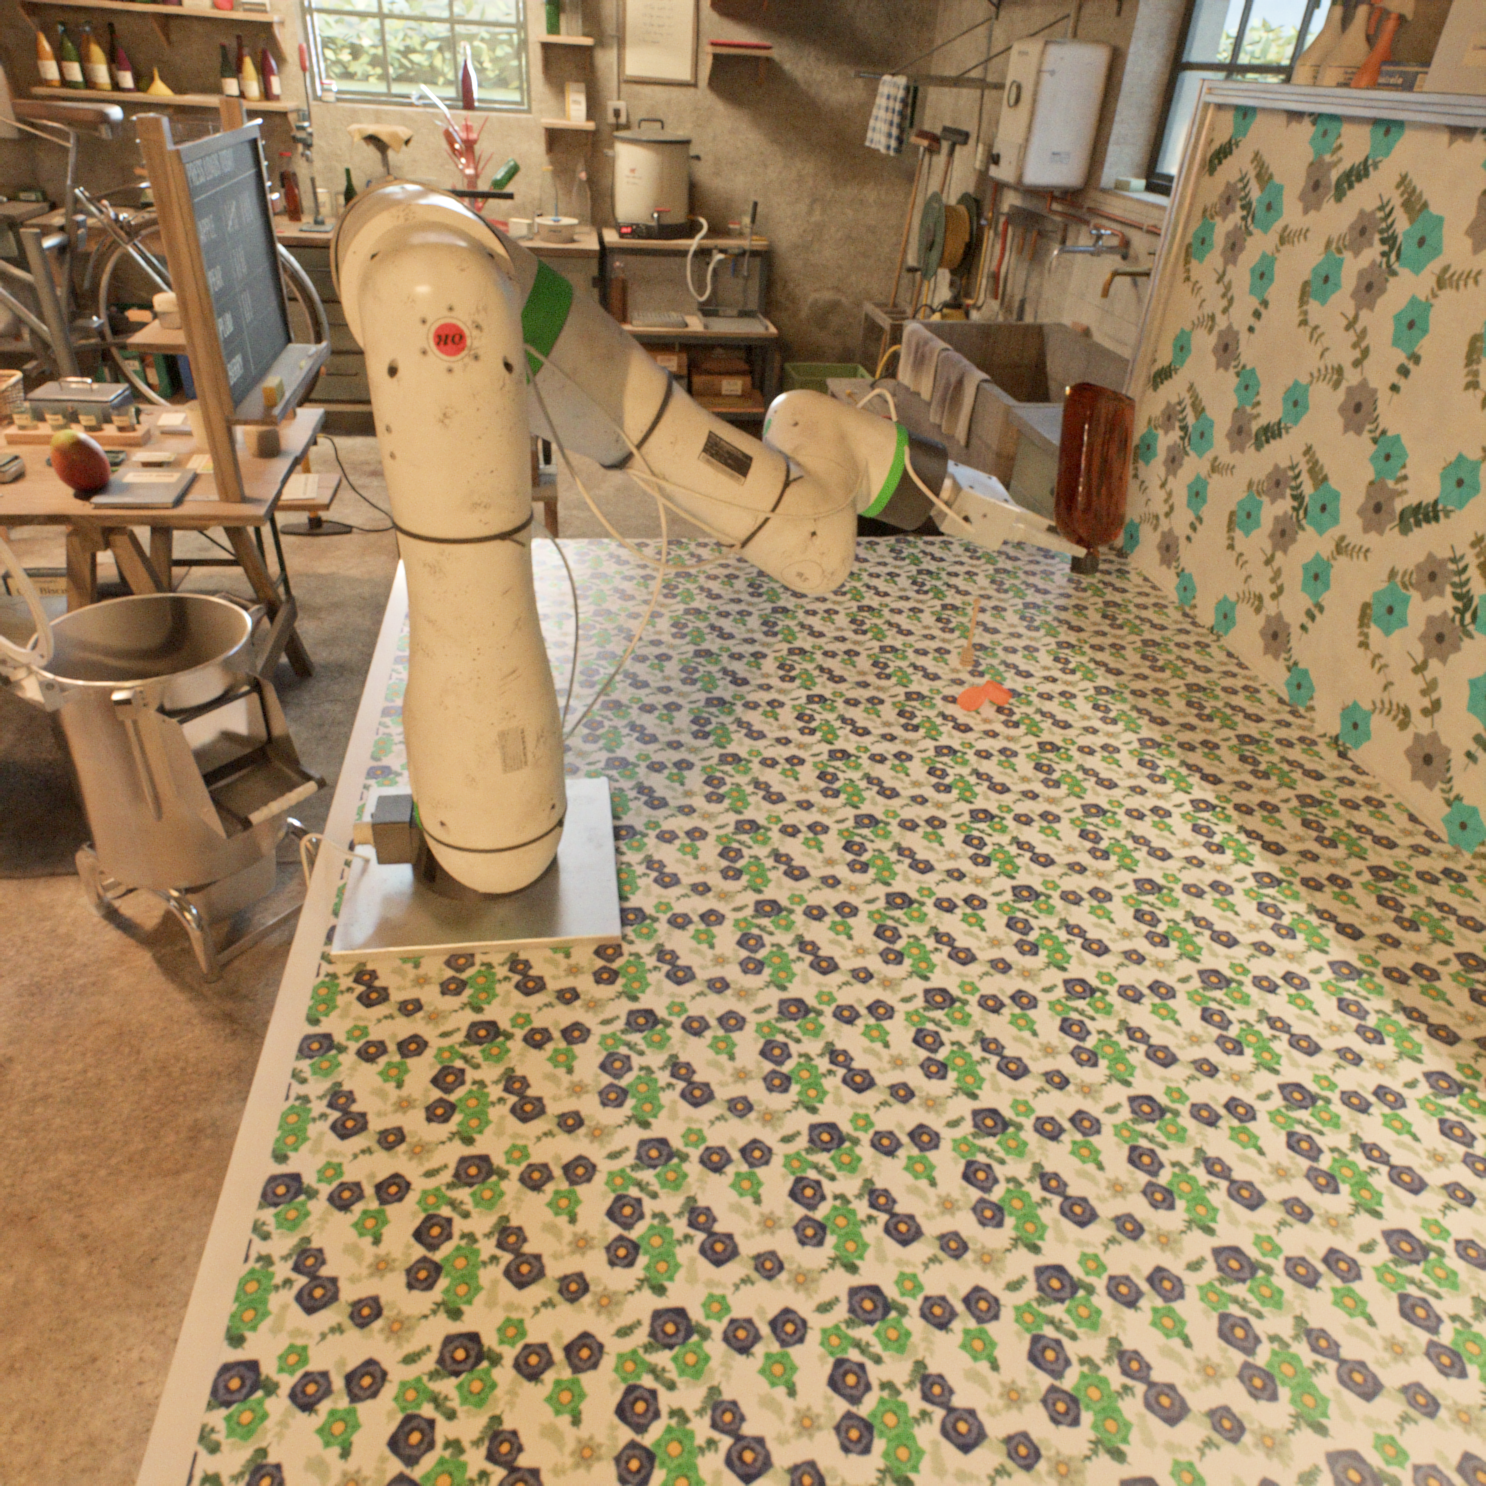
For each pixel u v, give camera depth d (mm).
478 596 787
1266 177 1631
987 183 4641
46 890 2402
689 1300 799
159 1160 1855
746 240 5314
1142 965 1123
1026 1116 954
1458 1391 778
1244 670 1696
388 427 724
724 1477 703
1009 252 4439
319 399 5163
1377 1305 827
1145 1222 874
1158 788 1403
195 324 2150
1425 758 1364
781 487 1023
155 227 3366
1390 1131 964
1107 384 3477
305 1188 859
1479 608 1278
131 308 5165
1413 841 1335
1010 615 1821
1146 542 1990
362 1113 920
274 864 2333
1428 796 1362
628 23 4995
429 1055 975
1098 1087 986
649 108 5195
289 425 2806
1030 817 1333
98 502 2262
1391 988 1116
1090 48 3540
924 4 5139
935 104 5234
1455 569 1310
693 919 1144
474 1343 765
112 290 5190
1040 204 4146
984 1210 874
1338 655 1509
